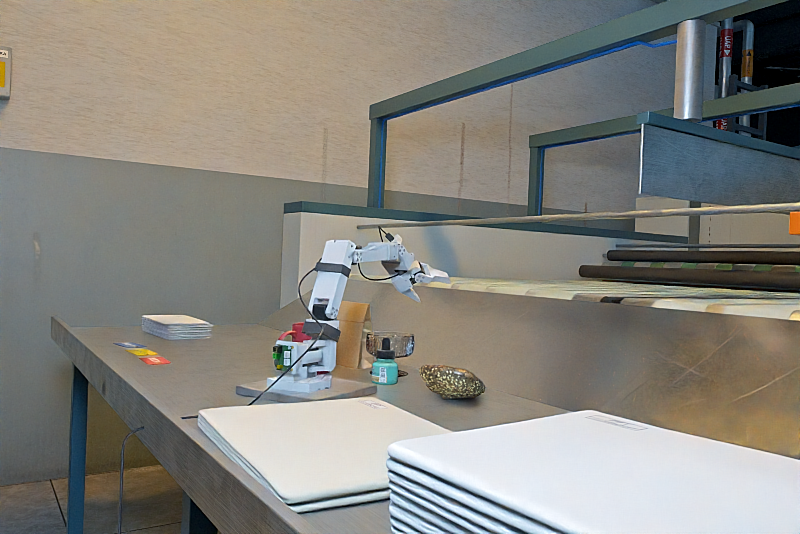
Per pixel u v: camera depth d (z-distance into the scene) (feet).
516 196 11.989
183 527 2.992
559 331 4.386
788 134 32.544
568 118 12.662
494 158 11.677
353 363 4.645
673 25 4.957
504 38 11.721
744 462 1.781
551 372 3.963
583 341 4.141
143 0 8.405
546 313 4.706
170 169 8.647
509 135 11.853
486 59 11.510
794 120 32.325
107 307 8.278
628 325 4.095
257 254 9.332
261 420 2.763
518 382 4.013
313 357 3.663
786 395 2.978
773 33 23.390
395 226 7.499
